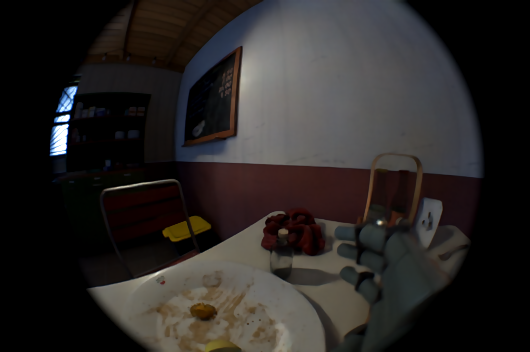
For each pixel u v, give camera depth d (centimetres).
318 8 29.8
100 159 62.3
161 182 49.9
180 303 8.5
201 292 12.0
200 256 21.5
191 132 107.8
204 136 91.9
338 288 13.1
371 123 33.6
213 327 6.3
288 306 10.4
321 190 46.8
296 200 53.3
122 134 80.1
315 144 46.8
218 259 21.7
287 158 54.3
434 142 17.6
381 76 27.0
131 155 103.5
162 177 145.1
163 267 35.8
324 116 43.5
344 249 8.3
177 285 11.3
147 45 59.5
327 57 37.8
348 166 40.3
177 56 109.9
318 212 47.9
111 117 61.4
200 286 13.1
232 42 71.1
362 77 31.9
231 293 13.1
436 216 9.3
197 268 16.0
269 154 59.5
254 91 61.6
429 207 11.9
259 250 25.8
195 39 89.9
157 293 7.8
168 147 150.6
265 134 59.8
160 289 8.9
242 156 69.9
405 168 27.3
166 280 11.1
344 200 41.7
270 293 12.9
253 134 64.1
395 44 16.4
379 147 33.0
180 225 77.5
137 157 111.3
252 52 60.2
